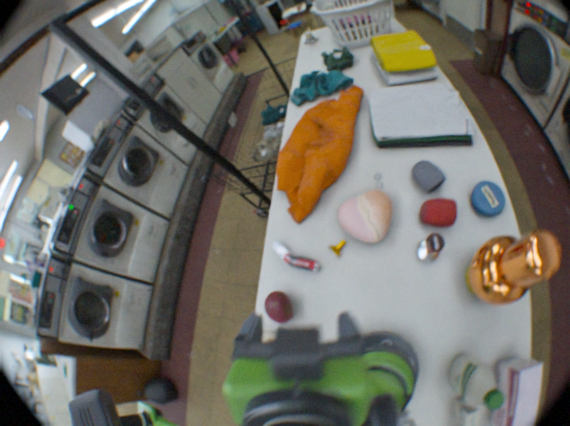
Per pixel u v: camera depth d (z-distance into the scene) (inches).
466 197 17.38
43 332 25.00
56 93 48.76
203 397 46.89
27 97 60.50
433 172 18.23
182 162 89.77
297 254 23.10
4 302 87.34
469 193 17.37
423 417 9.75
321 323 18.41
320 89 33.55
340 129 26.74
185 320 64.40
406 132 21.69
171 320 65.02
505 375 7.28
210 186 92.63
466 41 65.86
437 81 25.50
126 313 53.01
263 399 3.20
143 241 65.61
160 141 76.14
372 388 3.45
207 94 103.16
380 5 28.12
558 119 26.87
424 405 10.40
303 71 42.18
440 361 11.98
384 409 5.27
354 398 3.34
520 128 42.06
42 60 51.79
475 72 58.94
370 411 5.47
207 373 51.12
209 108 104.60
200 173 90.56
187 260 77.60
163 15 198.52
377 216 18.74
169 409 47.33
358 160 25.37
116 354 47.48
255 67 143.80
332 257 21.25
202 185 91.18
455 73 63.37
